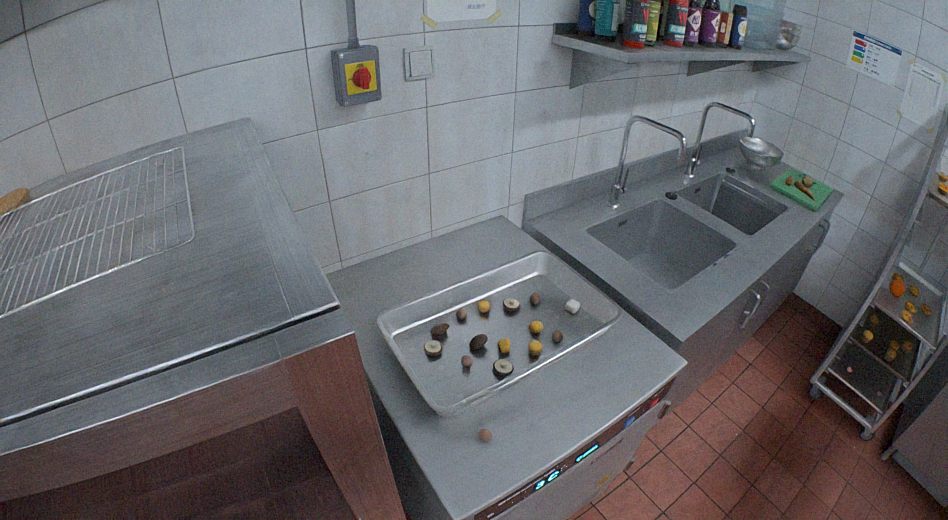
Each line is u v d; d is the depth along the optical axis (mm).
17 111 577
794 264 1746
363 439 469
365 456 491
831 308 2019
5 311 337
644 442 1663
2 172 605
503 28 1115
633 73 1480
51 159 672
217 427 344
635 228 1695
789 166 2043
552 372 930
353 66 902
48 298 386
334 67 916
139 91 729
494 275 1134
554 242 1430
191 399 314
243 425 360
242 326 370
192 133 822
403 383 910
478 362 957
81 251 437
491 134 1289
